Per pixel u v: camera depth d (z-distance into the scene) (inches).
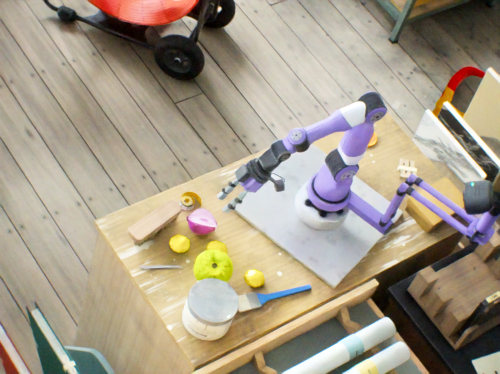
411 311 118.01
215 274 111.83
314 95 183.32
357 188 125.76
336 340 113.72
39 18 179.75
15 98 168.86
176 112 174.32
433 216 123.75
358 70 189.45
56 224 157.03
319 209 119.98
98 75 175.27
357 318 115.92
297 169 125.40
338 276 117.90
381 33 196.21
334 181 116.77
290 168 125.26
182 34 184.81
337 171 114.83
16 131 164.97
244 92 180.14
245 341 111.25
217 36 186.38
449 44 198.71
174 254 115.49
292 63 186.59
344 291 117.83
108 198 161.59
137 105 173.56
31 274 151.07
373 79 188.78
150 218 115.37
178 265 114.80
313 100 182.64
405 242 123.41
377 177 128.16
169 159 168.47
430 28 200.11
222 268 112.20
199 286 109.15
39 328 118.14
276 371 109.97
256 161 111.22
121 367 125.70
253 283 114.63
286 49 188.27
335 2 198.33
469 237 108.93
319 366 108.06
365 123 110.09
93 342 130.31
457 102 190.24
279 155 108.22
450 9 204.72
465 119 154.54
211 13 182.64
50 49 176.21
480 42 201.12
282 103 180.61
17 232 154.72
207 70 181.19
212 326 107.79
